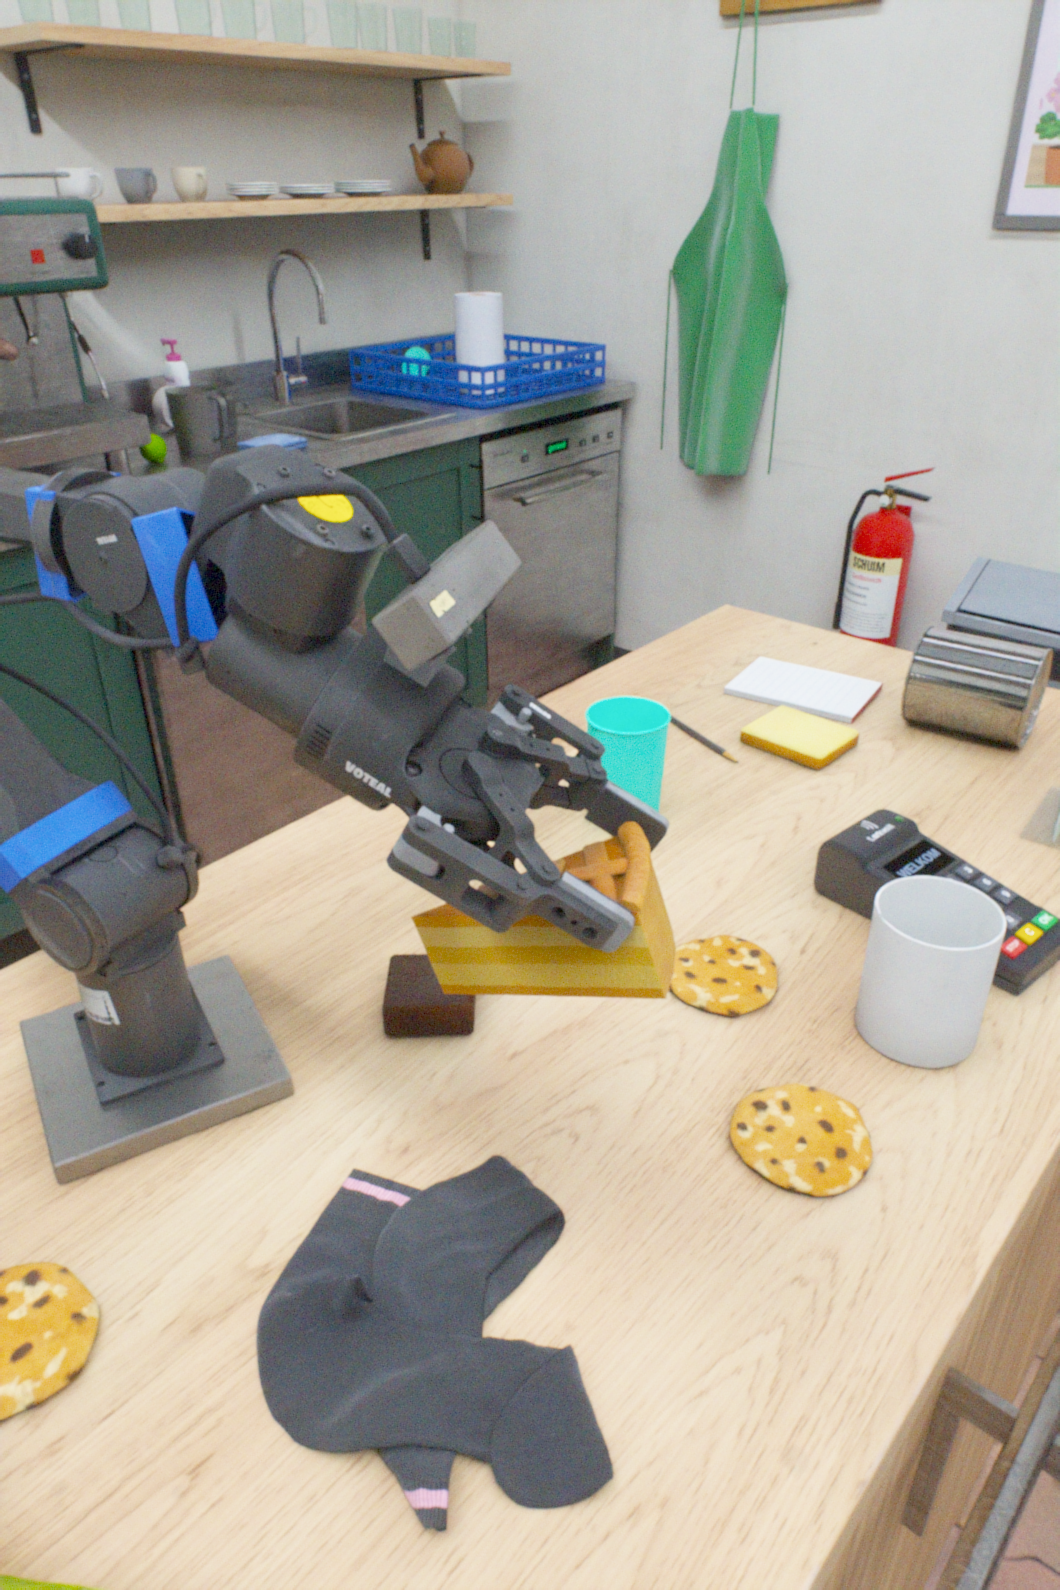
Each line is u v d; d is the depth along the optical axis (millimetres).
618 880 490
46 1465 500
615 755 941
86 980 650
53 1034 725
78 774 2135
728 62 2548
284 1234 608
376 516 426
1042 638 2214
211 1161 653
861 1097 693
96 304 2478
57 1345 537
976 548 2606
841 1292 574
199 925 858
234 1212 621
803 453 2802
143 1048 674
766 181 2558
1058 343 2325
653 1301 570
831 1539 471
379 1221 612
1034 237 2278
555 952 495
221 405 2229
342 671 459
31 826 619
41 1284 567
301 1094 700
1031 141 2211
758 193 2556
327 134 2783
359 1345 546
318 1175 644
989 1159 649
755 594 3060
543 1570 461
